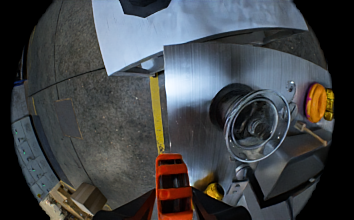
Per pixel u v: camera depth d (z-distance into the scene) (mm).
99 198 1634
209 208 58
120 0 261
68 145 1441
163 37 303
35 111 1439
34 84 1216
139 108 1041
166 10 273
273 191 161
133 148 1202
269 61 154
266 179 169
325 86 123
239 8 237
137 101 1022
